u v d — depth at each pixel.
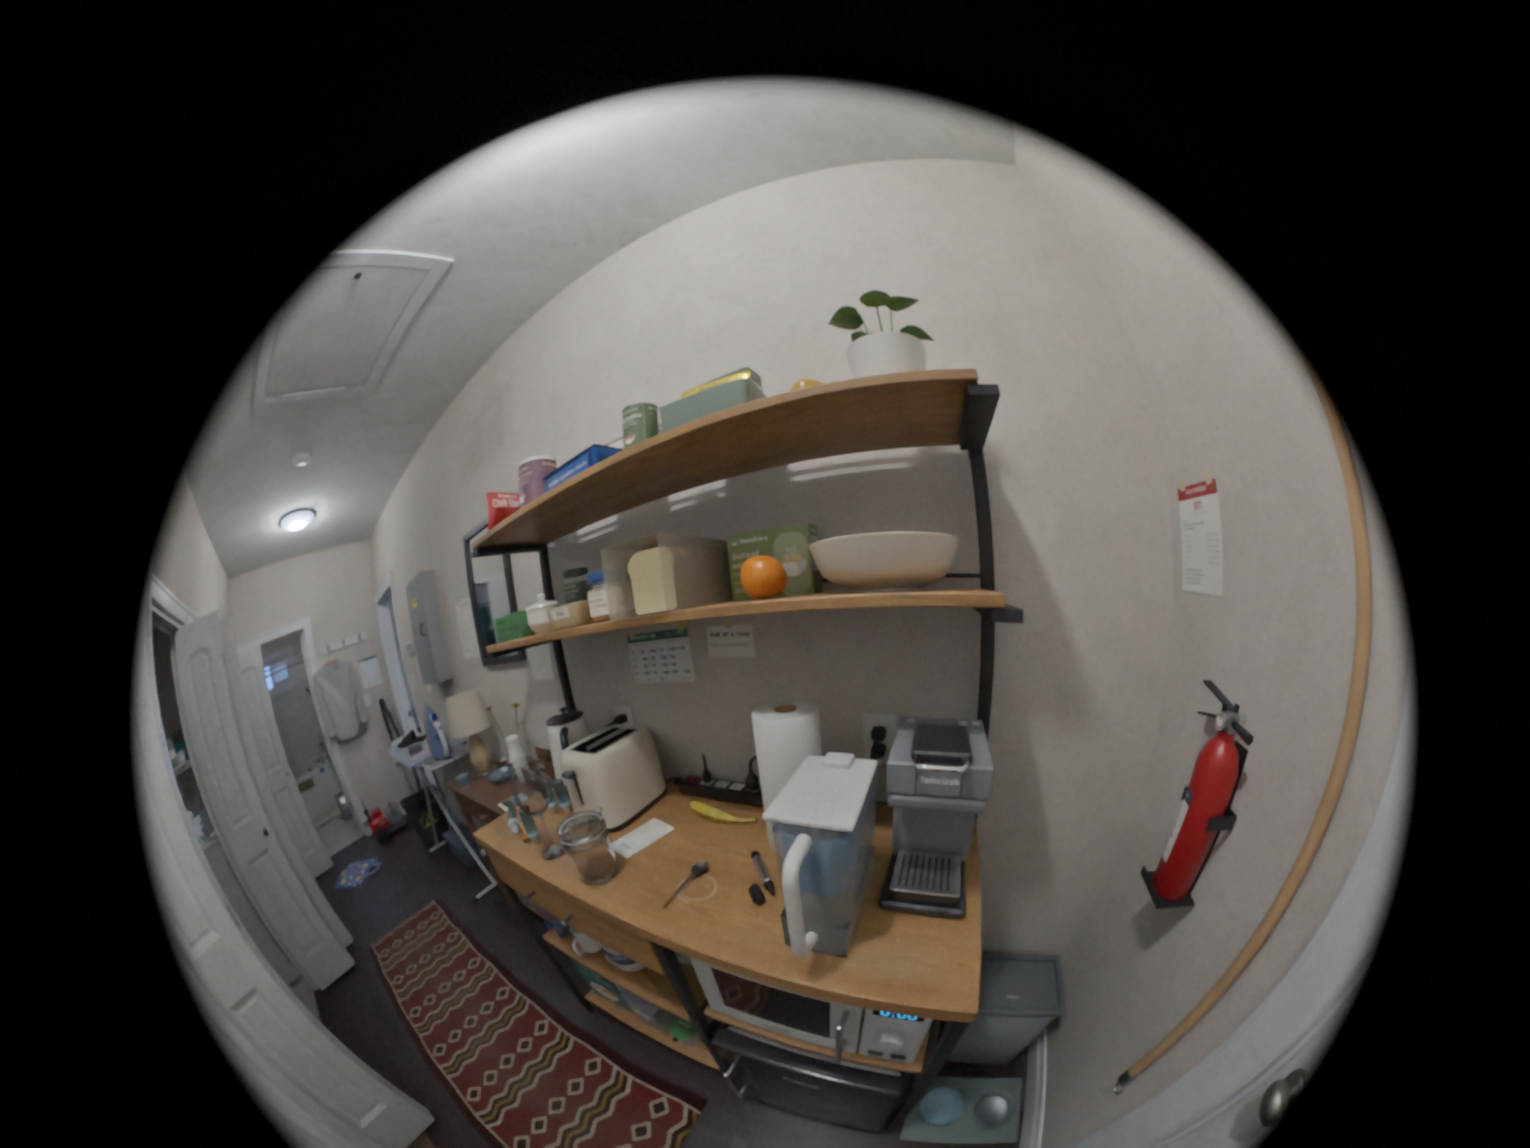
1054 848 0.735
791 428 0.481
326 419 0.478
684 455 0.545
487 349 0.793
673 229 0.462
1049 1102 0.503
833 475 0.670
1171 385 0.230
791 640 0.834
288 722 2.303
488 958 1.299
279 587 1.185
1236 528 0.226
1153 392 0.293
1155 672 0.525
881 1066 0.532
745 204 0.375
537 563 1.075
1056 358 0.382
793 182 0.296
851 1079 0.556
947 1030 0.399
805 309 0.524
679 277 0.553
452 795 2.324
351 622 2.016
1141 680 0.546
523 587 1.142
